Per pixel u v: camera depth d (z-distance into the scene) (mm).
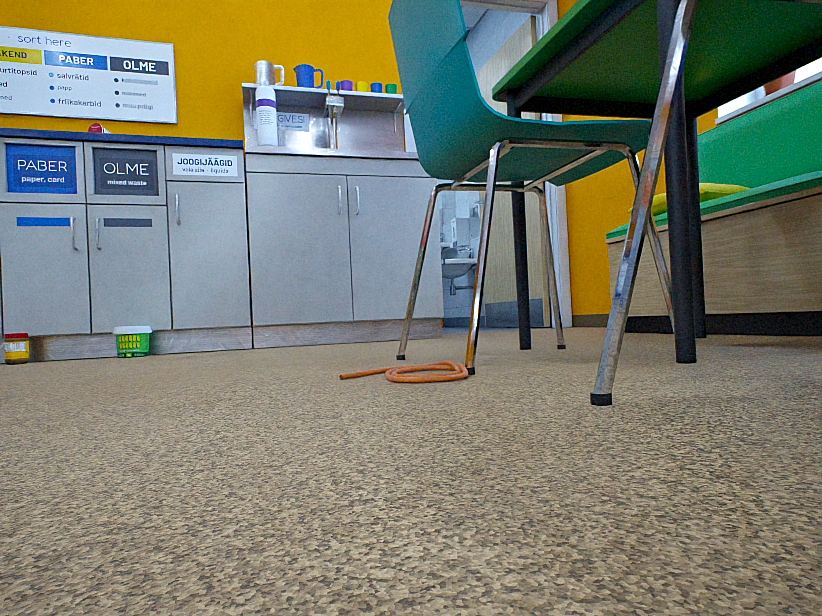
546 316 3640
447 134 1140
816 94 1928
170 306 2340
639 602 186
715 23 1226
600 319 3253
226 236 2409
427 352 1602
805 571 204
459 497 300
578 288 3465
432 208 1335
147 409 702
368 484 331
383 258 2597
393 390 768
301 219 2499
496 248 4257
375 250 2588
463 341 2218
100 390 971
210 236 2391
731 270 1759
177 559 238
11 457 462
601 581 201
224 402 730
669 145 964
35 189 2237
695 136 1689
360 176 2579
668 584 197
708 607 182
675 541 233
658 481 313
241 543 251
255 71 2906
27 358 2138
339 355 1660
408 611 186
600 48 1306
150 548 252
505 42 4007
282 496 317
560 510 274
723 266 1788
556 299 1455
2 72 2717
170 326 2337
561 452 386
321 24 3160
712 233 1824
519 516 268
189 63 2961
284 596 201
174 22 2948
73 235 2217
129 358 2136
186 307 2356
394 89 3097
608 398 569
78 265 2252
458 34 1005
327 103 2778
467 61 1002
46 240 2224
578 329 3062
